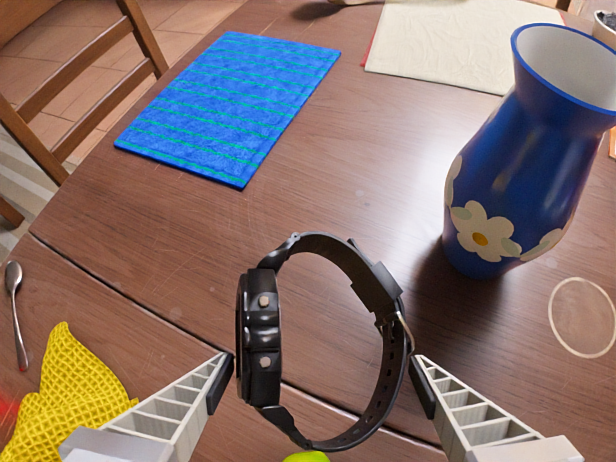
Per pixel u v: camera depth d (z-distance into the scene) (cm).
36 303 33.6
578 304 28.8
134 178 41.2
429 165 38.4
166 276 34.1
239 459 25.3
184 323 31.6
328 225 35.6
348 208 36.4
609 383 24.7
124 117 47.6
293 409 27.1
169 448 7.9
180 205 38.4
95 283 34.3
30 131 60.9
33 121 177.2
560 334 27.6
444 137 40.3
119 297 33.4
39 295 34.1
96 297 33.5
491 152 20.8
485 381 26.6
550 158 17.7
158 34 208.3
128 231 37.3
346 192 37.4
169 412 10.3
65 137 69.1
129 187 40.5
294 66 48.7
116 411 26.5
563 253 31.5
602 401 24.0
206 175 39.7
